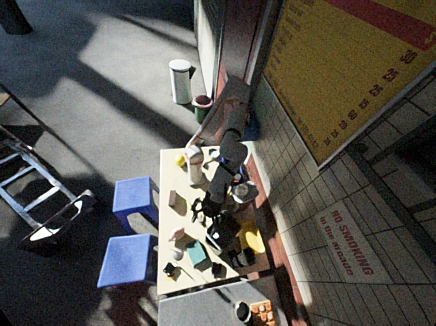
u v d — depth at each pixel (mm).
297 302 766
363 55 413
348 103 457
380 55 378
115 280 1020
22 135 2074
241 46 1127
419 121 327
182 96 2678
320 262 607
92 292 1312
